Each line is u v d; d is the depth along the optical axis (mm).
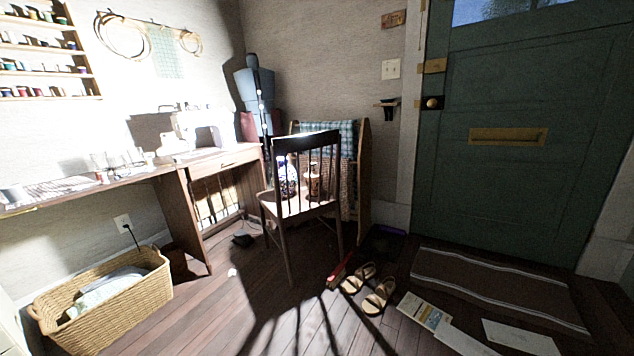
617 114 932
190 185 1557
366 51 1398
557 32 946
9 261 982
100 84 1121
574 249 1154
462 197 1366
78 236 1162
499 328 943
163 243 1512
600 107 951
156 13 1336
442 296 1115
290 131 1637
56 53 1016
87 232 1190
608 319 944
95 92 1151
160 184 1321
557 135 1049
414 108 1341
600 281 1125
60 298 1074
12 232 979
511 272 1210
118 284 1172
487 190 1282
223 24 1715
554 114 1032
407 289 1171
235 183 1915
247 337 994
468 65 1143
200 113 1363
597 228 1080
